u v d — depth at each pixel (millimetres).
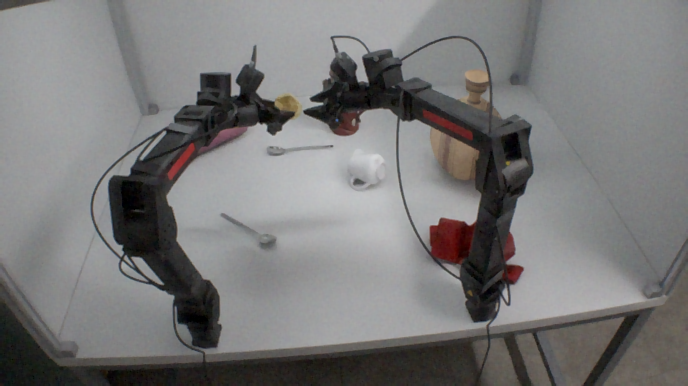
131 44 1562
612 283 1070
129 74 1602
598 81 1276
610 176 1264
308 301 1084
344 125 1530
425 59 1701
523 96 1701
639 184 1132
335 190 1362
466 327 1013
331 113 1011
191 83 1682
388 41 1647
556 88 1534
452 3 1575
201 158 1501
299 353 1011
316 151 1501
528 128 784
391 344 1018
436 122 873
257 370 1912
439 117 860
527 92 1722
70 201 1150
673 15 927
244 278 1139
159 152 786
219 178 1423
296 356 1037
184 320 970
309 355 1038
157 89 1683
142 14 1504
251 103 1014
